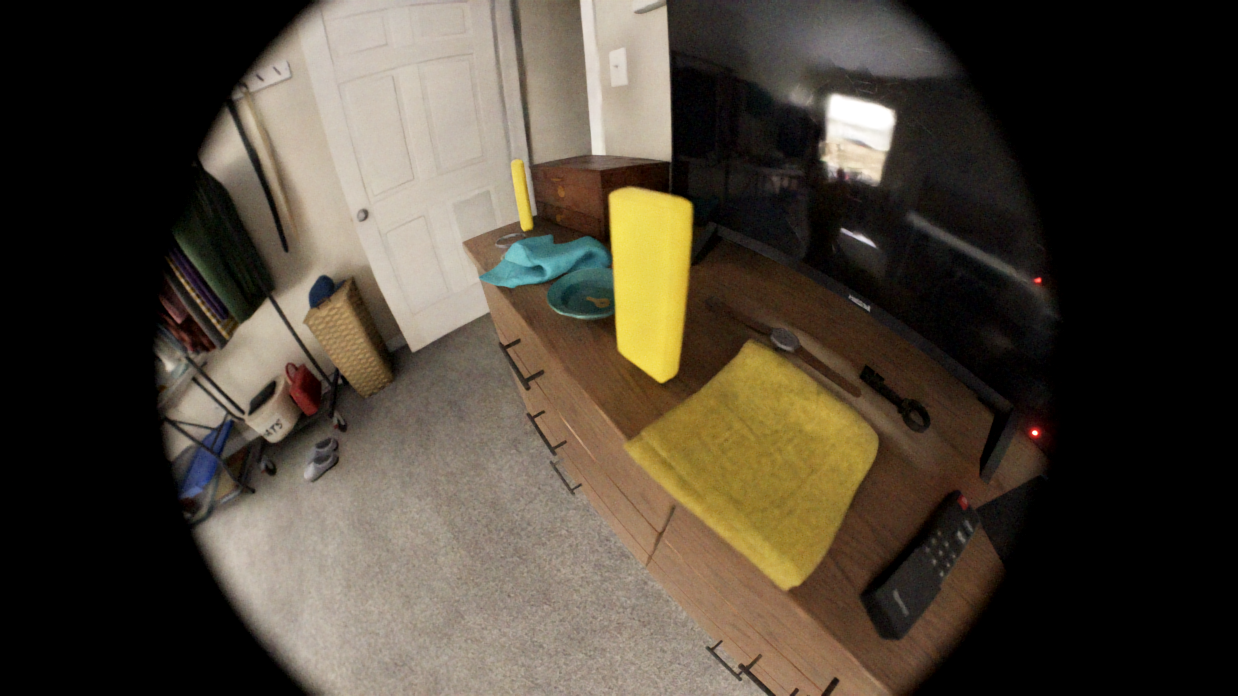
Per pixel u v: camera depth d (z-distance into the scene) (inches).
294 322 42.52
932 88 3.87
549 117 57.72
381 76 27.28
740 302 14.95
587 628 24.75
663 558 16.96
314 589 21.39
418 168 43.12
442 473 41.02
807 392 8.99
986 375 5.95
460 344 64.98
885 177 7.42
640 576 29.83
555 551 32.75
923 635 2.82
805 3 5.18
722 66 10.32
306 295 42.56
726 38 8.96
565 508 37.51
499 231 25.84
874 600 3.89
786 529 6.25
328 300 40.03
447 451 44.20
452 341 66.05
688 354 12.33
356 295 46.61
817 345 12.20
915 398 8.98
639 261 8.50
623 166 18.06
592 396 11.03
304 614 17.91
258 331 35.94
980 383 6.27
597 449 16.40
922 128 5.01
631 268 8.94
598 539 34.01
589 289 16.02
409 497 37.13
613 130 27.46
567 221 23.45
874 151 7.23
